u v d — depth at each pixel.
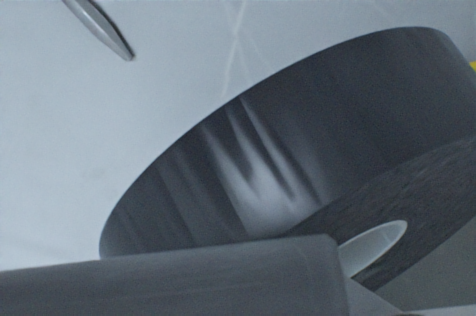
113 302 0.113
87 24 0.327
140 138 0.334
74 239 0.333
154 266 0.119
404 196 0.198
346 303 0.110
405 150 0.181
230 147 0.184
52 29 0.335
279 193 0.180
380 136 0.182
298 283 0.112
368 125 0.183
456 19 0.334
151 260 0.120
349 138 0.181
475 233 0.331
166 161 0.189
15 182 0.334
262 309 0.110
